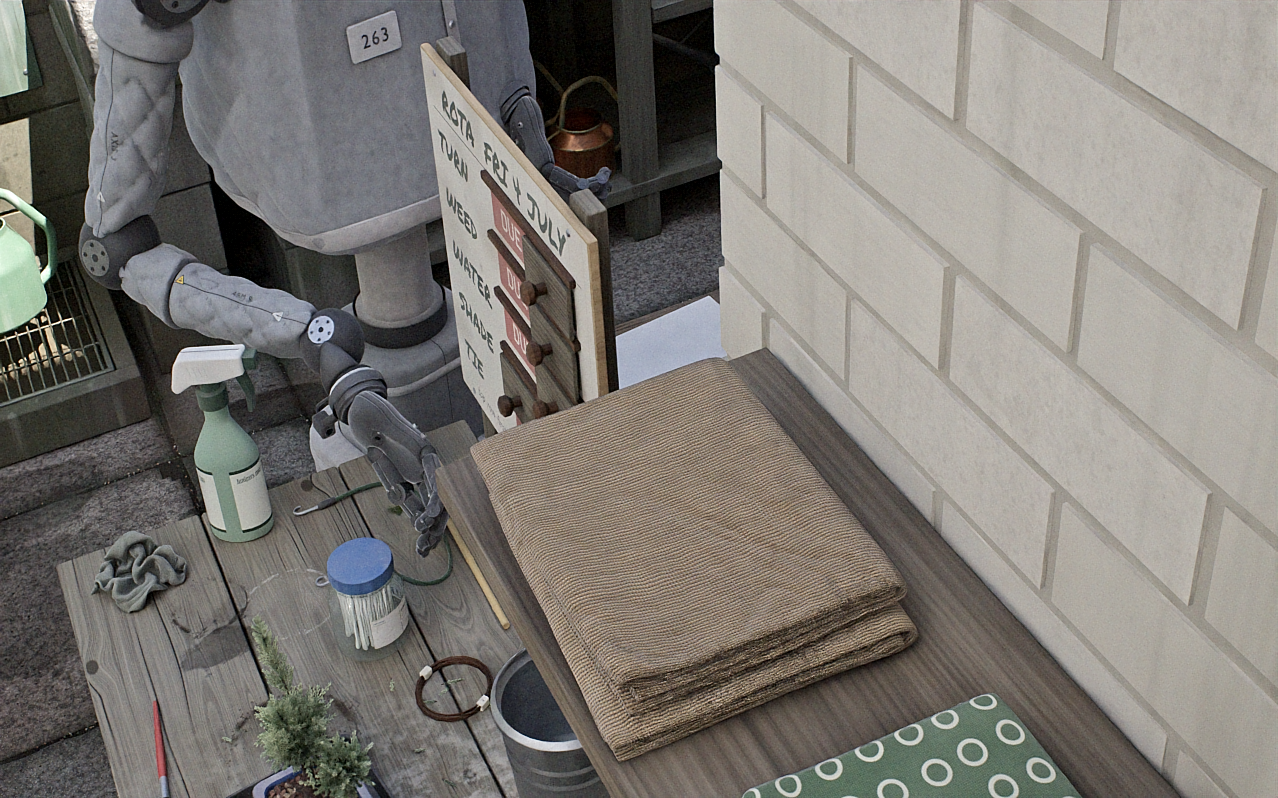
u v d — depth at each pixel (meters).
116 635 1.746
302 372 3.542
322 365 1.794
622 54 3.611
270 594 1.780
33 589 3.066
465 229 1.644
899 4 0.900
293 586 1.787
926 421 1.004
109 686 1.690
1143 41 0.728
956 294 0.931
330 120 1.895
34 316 3.554
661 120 4.002
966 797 0.820
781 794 0.822
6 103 3.612
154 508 3.224
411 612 1.754
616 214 3.959
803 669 0.914
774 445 1.032
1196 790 0.853
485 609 1.742
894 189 0.962
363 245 1.974
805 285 1.110
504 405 1.584
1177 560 0.810
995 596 0.972
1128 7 0.731
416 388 2.179
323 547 1.833
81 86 3.260
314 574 1.800
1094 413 0.840
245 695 1.668
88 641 1.742
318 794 1.490
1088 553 0.881
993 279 0.892
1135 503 0.829
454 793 1.555
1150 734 0.877
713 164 3.844
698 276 3.734
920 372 0.994
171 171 3.346
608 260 1.359
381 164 1.947
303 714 1.452
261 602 1.771
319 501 1.894
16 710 2.834
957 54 0.862
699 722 0.901
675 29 4.292
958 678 0.924
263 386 3.512
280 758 1.411
